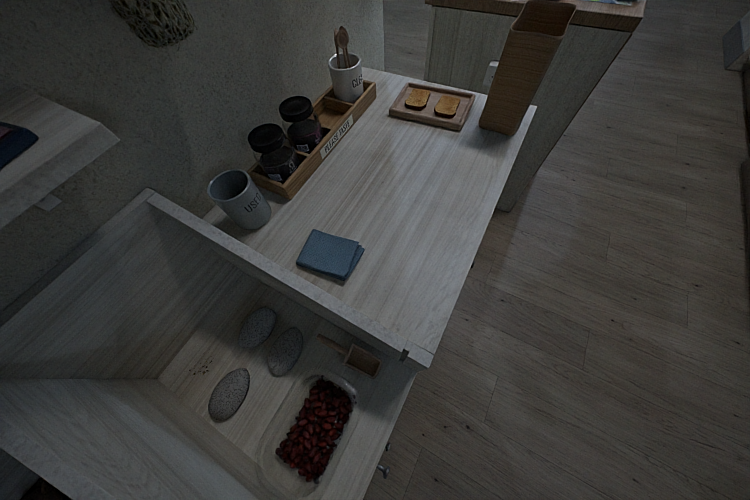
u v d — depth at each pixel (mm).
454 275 389
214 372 513
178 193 426
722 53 2035
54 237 317
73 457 268
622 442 984
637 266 1296
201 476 342
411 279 392
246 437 458
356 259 405
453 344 1192
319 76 600
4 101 236
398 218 445
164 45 279
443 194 462
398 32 2583
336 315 358
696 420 998
